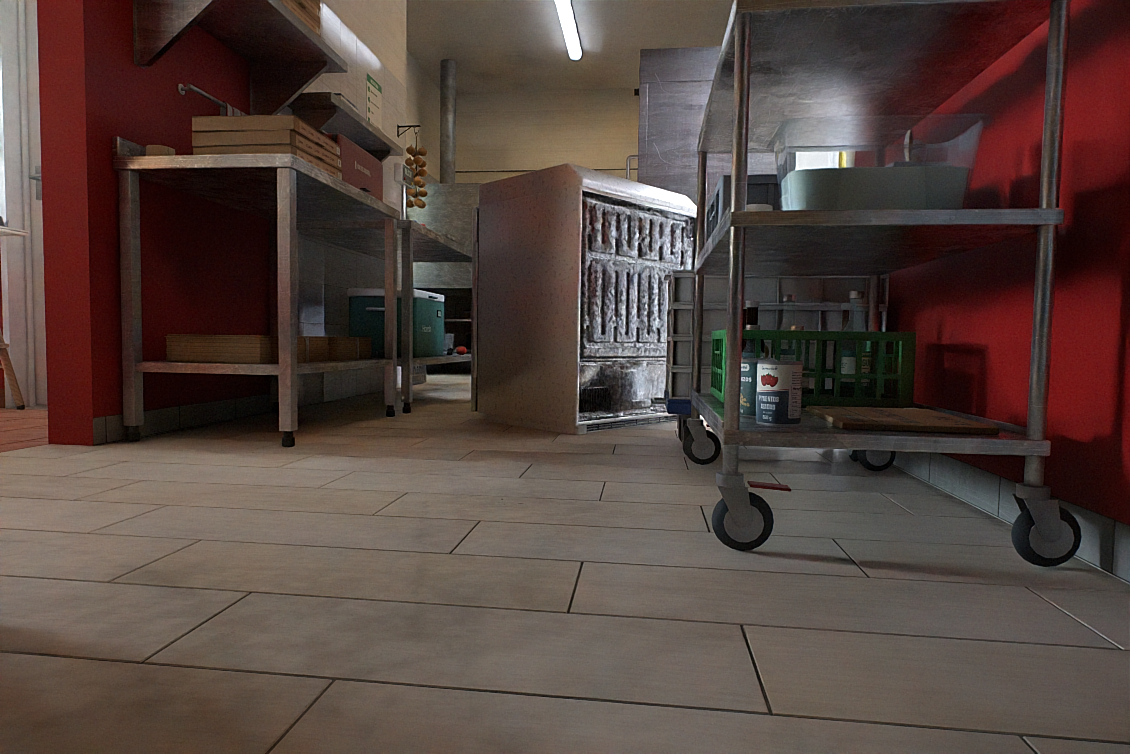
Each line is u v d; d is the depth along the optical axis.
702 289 1.851
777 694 0.659
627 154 7.106
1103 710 0.639
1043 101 1.230
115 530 1.170
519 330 2.589
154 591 0.896
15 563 0.995
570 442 2.259
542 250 2.486
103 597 0.873
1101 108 1.071
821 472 1.801
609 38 5.921
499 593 0.908
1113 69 1.045
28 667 0.688
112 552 1.052
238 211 2.733
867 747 0.574
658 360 2.758
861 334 1.451
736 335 1.083
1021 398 1.279
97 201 2.033
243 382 2.794
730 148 1.795
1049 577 1.006
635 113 7.073
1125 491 0.998
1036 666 0.725
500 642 0.762
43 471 1.654
